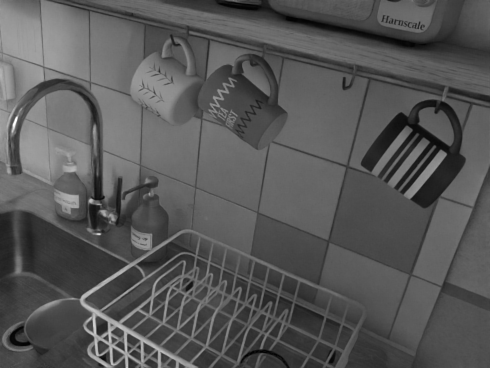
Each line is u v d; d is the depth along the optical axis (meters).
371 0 0.547
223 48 0.831
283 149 0.836
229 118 0.625
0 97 1.147
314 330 0.856
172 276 0.944
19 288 1.094
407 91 0.697
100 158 0.972
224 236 0.975
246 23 0.561
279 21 0.604
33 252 1.119
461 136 0.517
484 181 0.686
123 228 1.070
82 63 1.019
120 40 0.944
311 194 0.837
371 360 0.808
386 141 0.527
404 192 0.544
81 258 1.035
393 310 0.831
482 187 0.696
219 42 0.831
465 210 0.711
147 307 0.858
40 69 1.093
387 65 0.496
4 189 1.160
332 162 0.797
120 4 0.647
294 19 0.626
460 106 0.668
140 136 1.003
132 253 0.972
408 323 0.824
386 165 0.534
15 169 0.800
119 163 1.063
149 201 0.923
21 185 1.189
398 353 0.836
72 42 1.013
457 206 0.715
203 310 0.872
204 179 0.952
